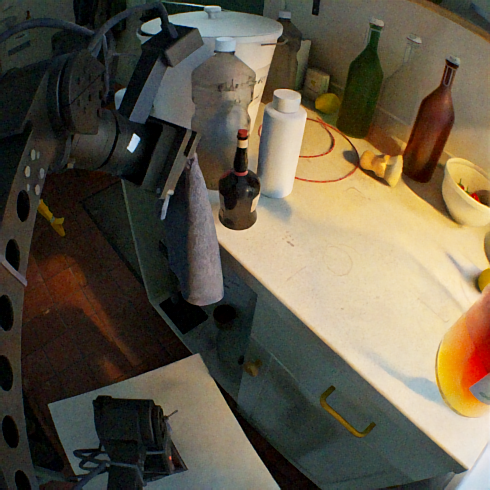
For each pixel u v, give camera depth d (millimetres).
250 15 619
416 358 431
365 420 483
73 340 1322
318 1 745
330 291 498
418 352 437
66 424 495
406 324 467
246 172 499
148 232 1084
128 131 284
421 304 491
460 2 436
